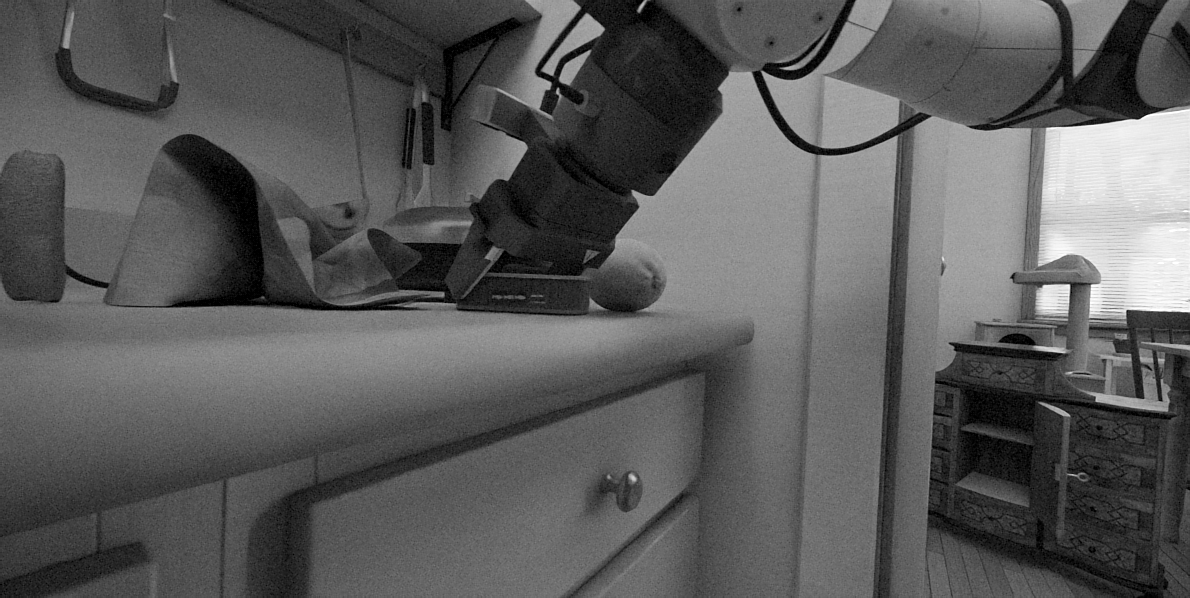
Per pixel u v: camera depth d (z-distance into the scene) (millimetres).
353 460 191
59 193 225
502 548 241
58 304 224
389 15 735
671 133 251
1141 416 1274
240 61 583
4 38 430
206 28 554
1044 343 2509
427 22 751
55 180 224
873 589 448
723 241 542
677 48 235
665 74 232
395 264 377
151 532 139
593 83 249
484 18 733
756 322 518
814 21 205
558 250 307
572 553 295
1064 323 2700
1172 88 249
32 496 82
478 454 224
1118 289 2626
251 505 161
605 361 243
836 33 224
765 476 511
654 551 402
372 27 706
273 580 167
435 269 455
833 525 456
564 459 284
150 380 96
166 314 192
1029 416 1624
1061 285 2767
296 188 644
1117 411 1304
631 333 272
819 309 465
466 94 834
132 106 498
